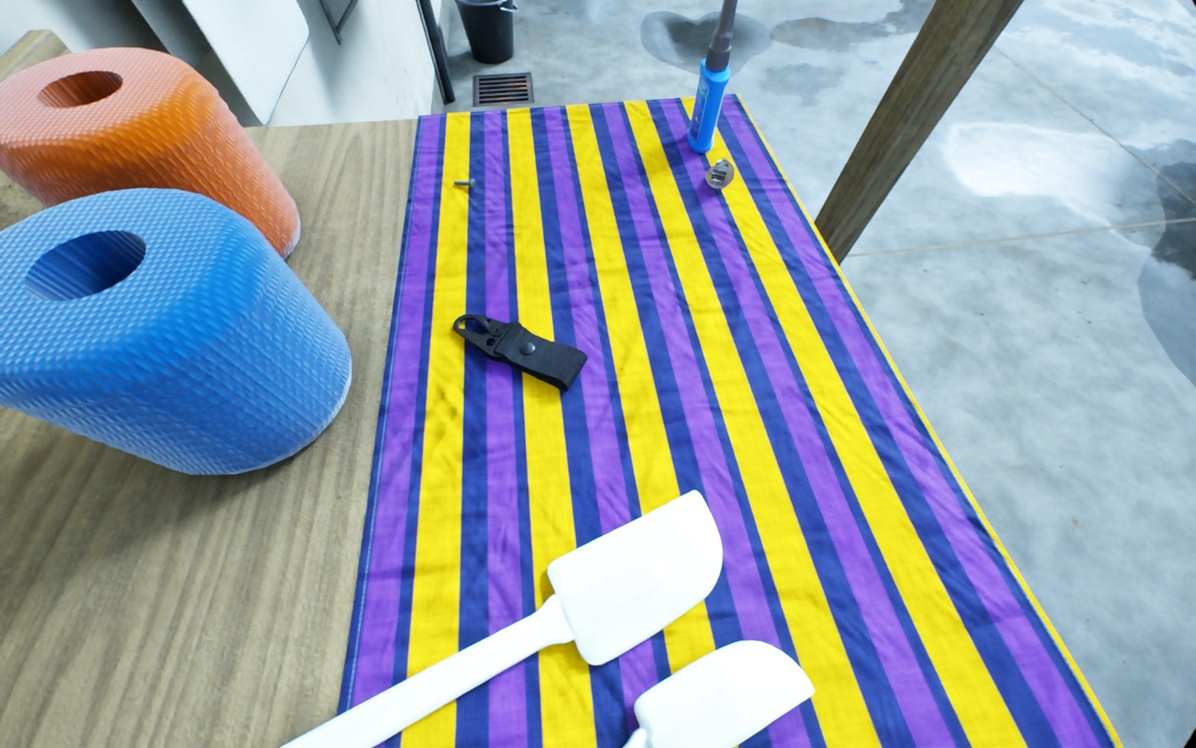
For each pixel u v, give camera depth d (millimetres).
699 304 313
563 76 2217
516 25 2511
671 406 271
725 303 314
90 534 235
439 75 2001
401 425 265
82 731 193
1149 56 2260
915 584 219
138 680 202
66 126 231
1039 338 1370
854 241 1190
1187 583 1017
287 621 213
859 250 1574
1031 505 1106
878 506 239
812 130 1964
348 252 343
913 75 868
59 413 172
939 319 1411
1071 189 1734
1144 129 1933
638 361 289
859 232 1163
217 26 477
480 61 2285
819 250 341
